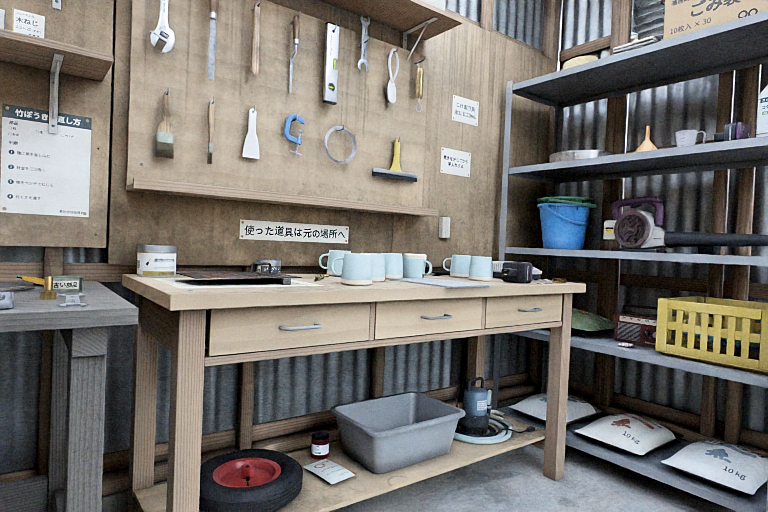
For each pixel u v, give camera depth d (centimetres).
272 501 137.5
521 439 202.9
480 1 259.3
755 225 211.0
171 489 113.6
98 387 97.4
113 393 162.3
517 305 184.5
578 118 278.8
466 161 244.2
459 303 165.9
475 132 247.3
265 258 182.9
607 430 212.9
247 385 181.9
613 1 255.5
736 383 208.4
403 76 214.6
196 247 167.8
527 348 292.2
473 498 186.9
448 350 254.3
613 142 253.9
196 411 114.8
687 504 189.3
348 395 217.6
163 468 165.6
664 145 241.7
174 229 163.3
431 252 232.6
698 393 226.9
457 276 208.8
